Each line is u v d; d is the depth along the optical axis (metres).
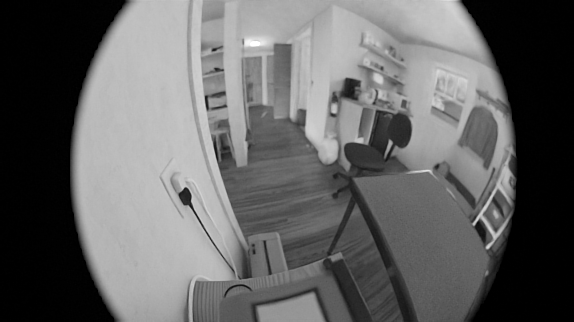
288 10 1.315
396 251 0.303
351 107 1.577
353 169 1.935
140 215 0.104
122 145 0.077
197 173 0.352
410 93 1.678
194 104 0.321
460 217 0.317
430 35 0.647
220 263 0.380
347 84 1.592
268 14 1.416
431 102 1.327
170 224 0.180
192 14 0.168
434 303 0.123
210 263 0.307
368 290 0.693
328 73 1.615
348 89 1.633
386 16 0.870
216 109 1.667
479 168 0.571
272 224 1.197
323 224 1.209
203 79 1.674
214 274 0.307
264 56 4.439
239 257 0.657
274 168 1.891
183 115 0.270
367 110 1.699
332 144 1.827
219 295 0.168
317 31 1.569
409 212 0.416
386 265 0.310
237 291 0.183
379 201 0.477
